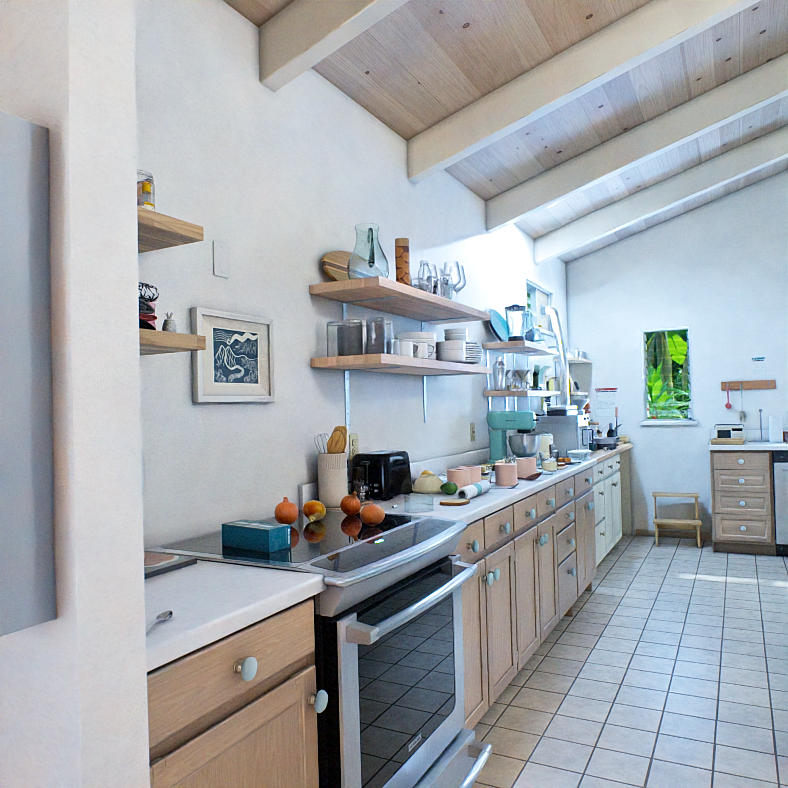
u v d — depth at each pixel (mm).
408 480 2901
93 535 925
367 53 2714
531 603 3118
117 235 979
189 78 2084
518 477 3390
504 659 2747
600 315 6500
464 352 3255
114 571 954
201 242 2111
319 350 2688
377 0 2168
